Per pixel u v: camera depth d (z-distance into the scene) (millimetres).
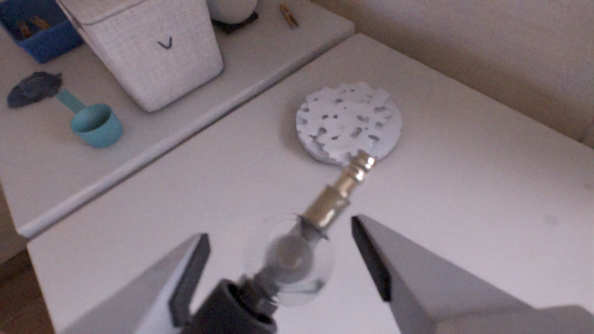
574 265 294
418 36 548
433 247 317
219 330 78
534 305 279
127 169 426
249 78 497
